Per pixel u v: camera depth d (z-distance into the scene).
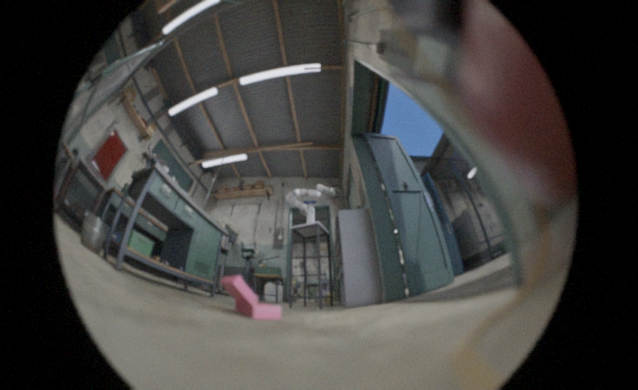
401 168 1.833
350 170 2.809
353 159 2.298
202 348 0.147
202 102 2.448
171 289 0.845
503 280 0.248
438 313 0.317
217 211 3.907
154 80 1.610
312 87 2.285
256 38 1.521
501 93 0.051
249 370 0.124
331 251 3.316
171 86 1.949
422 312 0.409
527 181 0.062
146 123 1.680
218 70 1.918
